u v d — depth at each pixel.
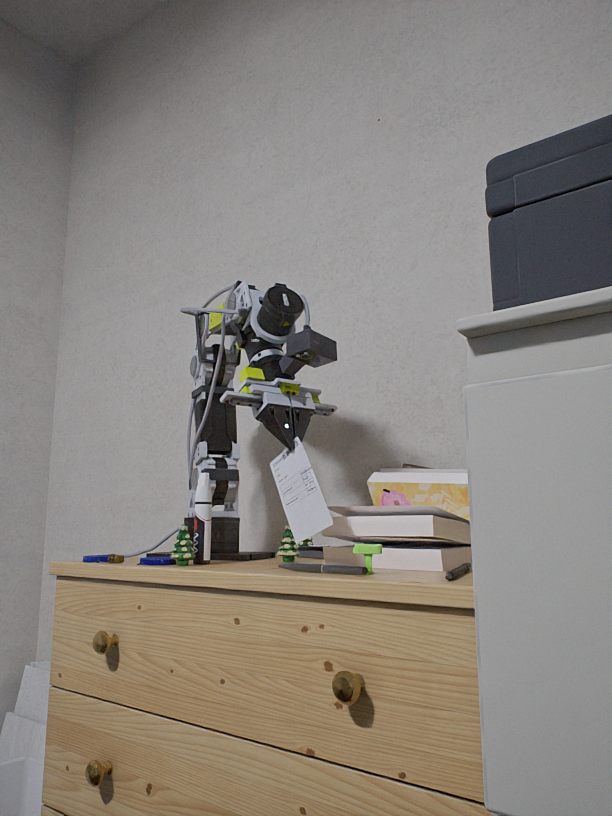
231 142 1.617
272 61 1.565
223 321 1.067
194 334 1.597
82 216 2.017
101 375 1.823
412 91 1.289
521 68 1.146
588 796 0.383
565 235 0.495
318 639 0.722
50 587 1.826
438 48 1.265
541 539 0.422
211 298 1.130
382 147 1.315
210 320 1.149
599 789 0.380
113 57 2.041
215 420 1.177
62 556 1.812
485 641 0.435
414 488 0.960
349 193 1.352
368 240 1.303
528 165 0.522
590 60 1.069
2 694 1.730
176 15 1.854
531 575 0.422
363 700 0.676
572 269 0.487
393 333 1.232
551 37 1.119
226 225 1.582
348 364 1.288
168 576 0.877
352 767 0.681
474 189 1.169
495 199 0.536
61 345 1.982
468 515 0.920
